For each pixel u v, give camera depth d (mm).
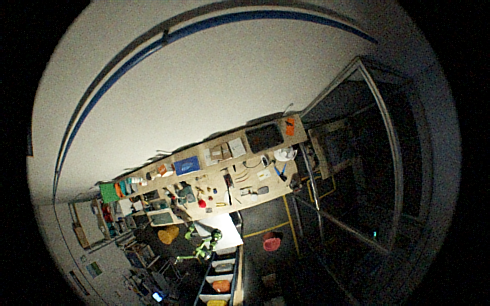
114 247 1390
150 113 383
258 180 1498
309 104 895
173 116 484
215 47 234
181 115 506
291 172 1496
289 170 1498
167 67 234
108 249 1176
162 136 622
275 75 431
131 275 1308
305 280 2156
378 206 1488
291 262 2231
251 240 2302
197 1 93
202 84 366
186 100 417
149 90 276
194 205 1489
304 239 2050
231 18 128
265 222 2326
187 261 2271
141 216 2365
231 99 533
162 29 124
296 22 179
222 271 1569
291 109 916
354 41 207
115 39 73
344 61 348
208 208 1483
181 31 125
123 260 1409
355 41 205
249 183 1497
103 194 736
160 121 472
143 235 2325
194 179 1492
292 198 2238
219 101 516
